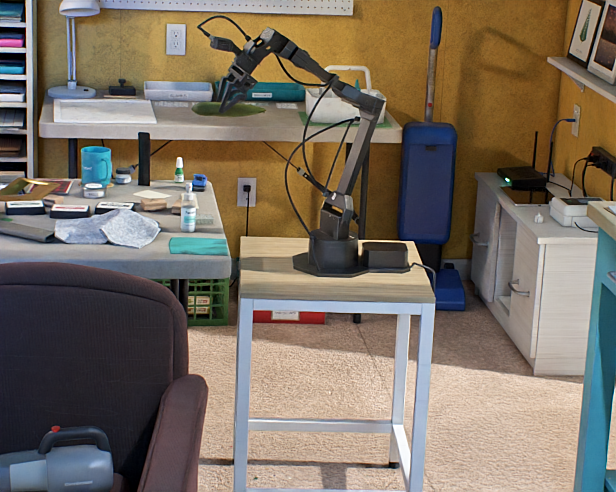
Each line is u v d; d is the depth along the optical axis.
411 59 5.613
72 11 5.107
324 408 4.568
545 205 5.149
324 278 3.683
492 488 4.090
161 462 2.883
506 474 4.180
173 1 5.406
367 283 3.660
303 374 4.830
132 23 5.433
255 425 4.123
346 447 4.301
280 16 5.500
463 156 5.747
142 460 3.221
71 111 5.031
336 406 4.588
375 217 5.766
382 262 3.754
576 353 4.915
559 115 5.727
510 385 4.824
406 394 4.707
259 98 5.381
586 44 5.278
